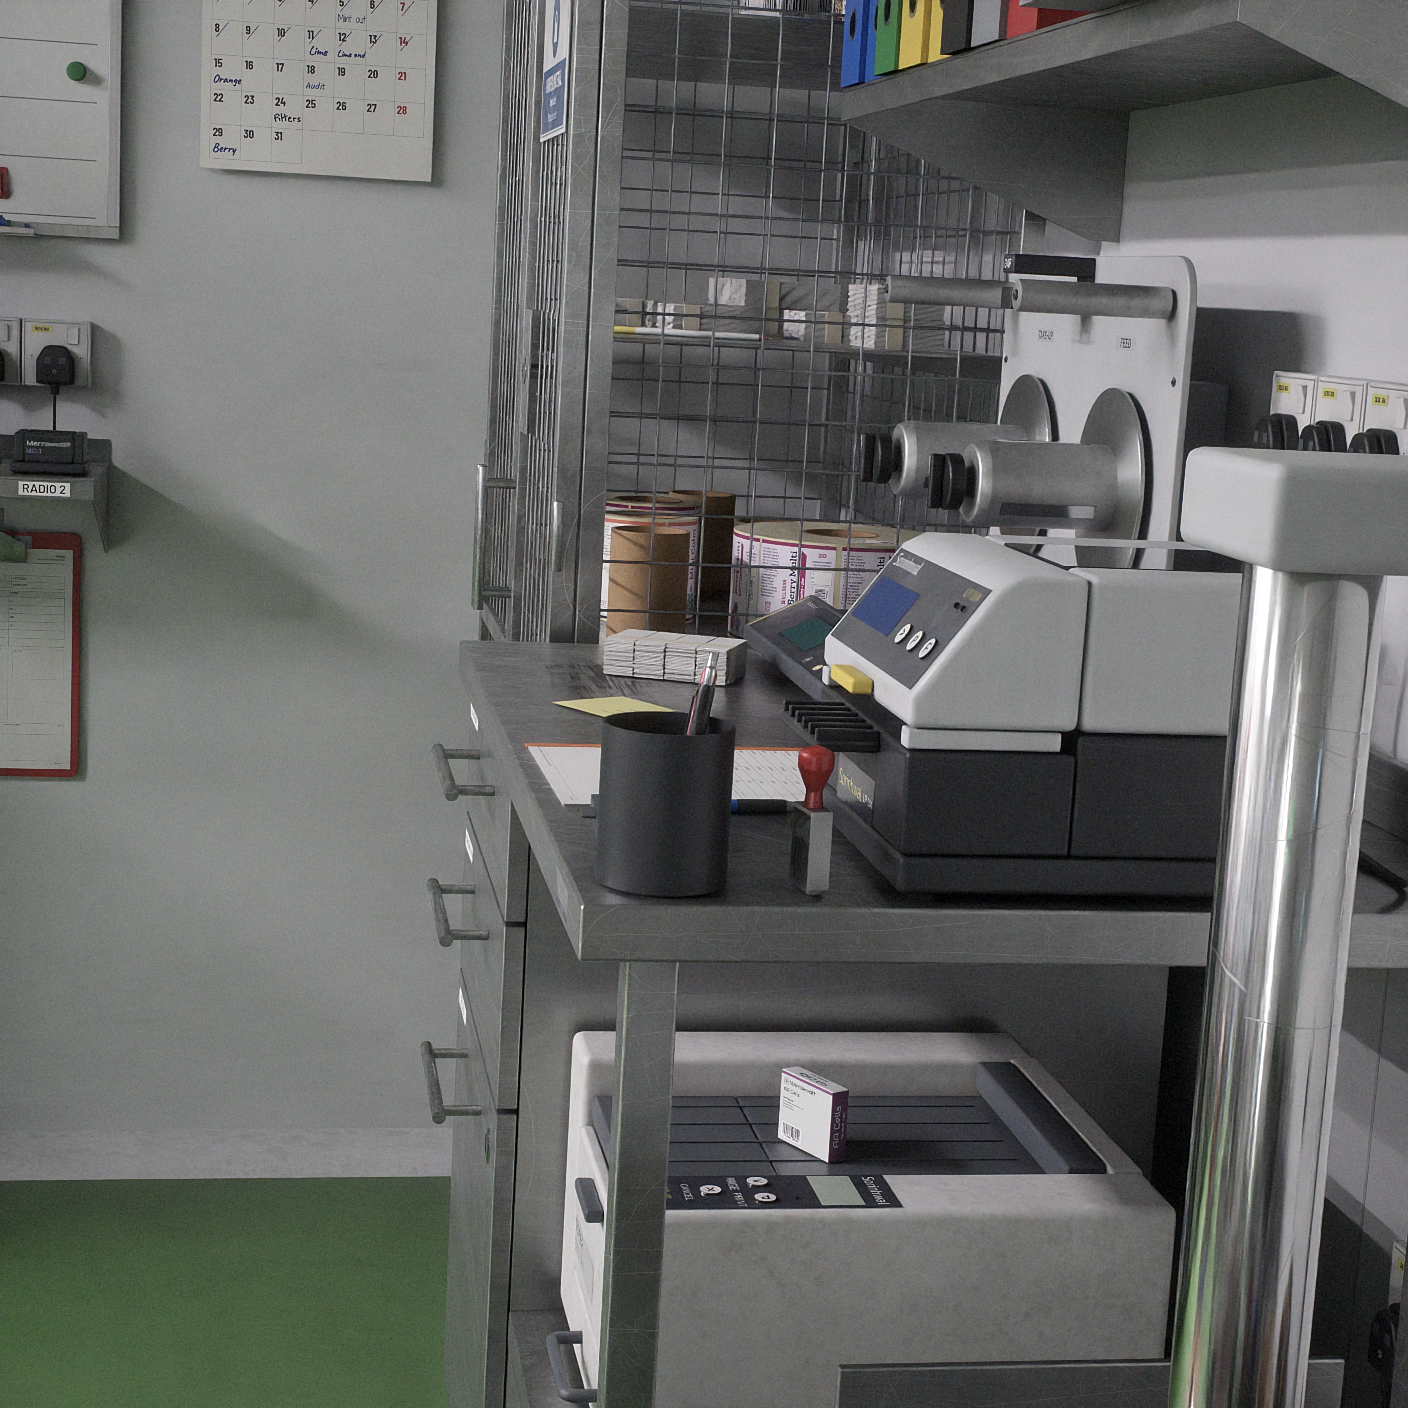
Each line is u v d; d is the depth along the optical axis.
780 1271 1.649
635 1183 1.467
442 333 3.304
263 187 3.234
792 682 2.262
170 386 3.258
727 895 1.461
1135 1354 1.703
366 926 3.429
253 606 3.326
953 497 2.044
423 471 3.332
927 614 1.518
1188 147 2.268
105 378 3.243
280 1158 3.448
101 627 3.298
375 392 3.303
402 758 3.396
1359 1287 1.855
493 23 3.246
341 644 3.355
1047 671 1.451
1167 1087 2.257
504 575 3.059
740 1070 1.967
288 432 3.294
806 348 2.487
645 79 3.290
